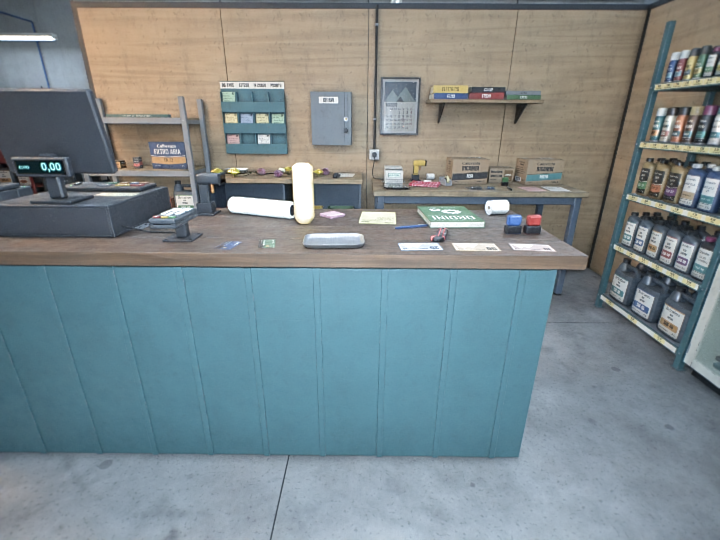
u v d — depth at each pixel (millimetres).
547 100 3235
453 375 1466
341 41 3089
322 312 1372
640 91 3068
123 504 1410
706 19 2484
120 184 1548
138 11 3025
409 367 1455
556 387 2049
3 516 1364
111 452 1621
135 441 1598
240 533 1313
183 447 1607
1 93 1205
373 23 3043
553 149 3378
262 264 1173
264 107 3240
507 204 1650
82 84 6890
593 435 1735
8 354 1440
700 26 2528
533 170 3105
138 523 1343
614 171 3376
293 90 3222
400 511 1391
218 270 1317
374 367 1456
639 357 2318
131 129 3344
